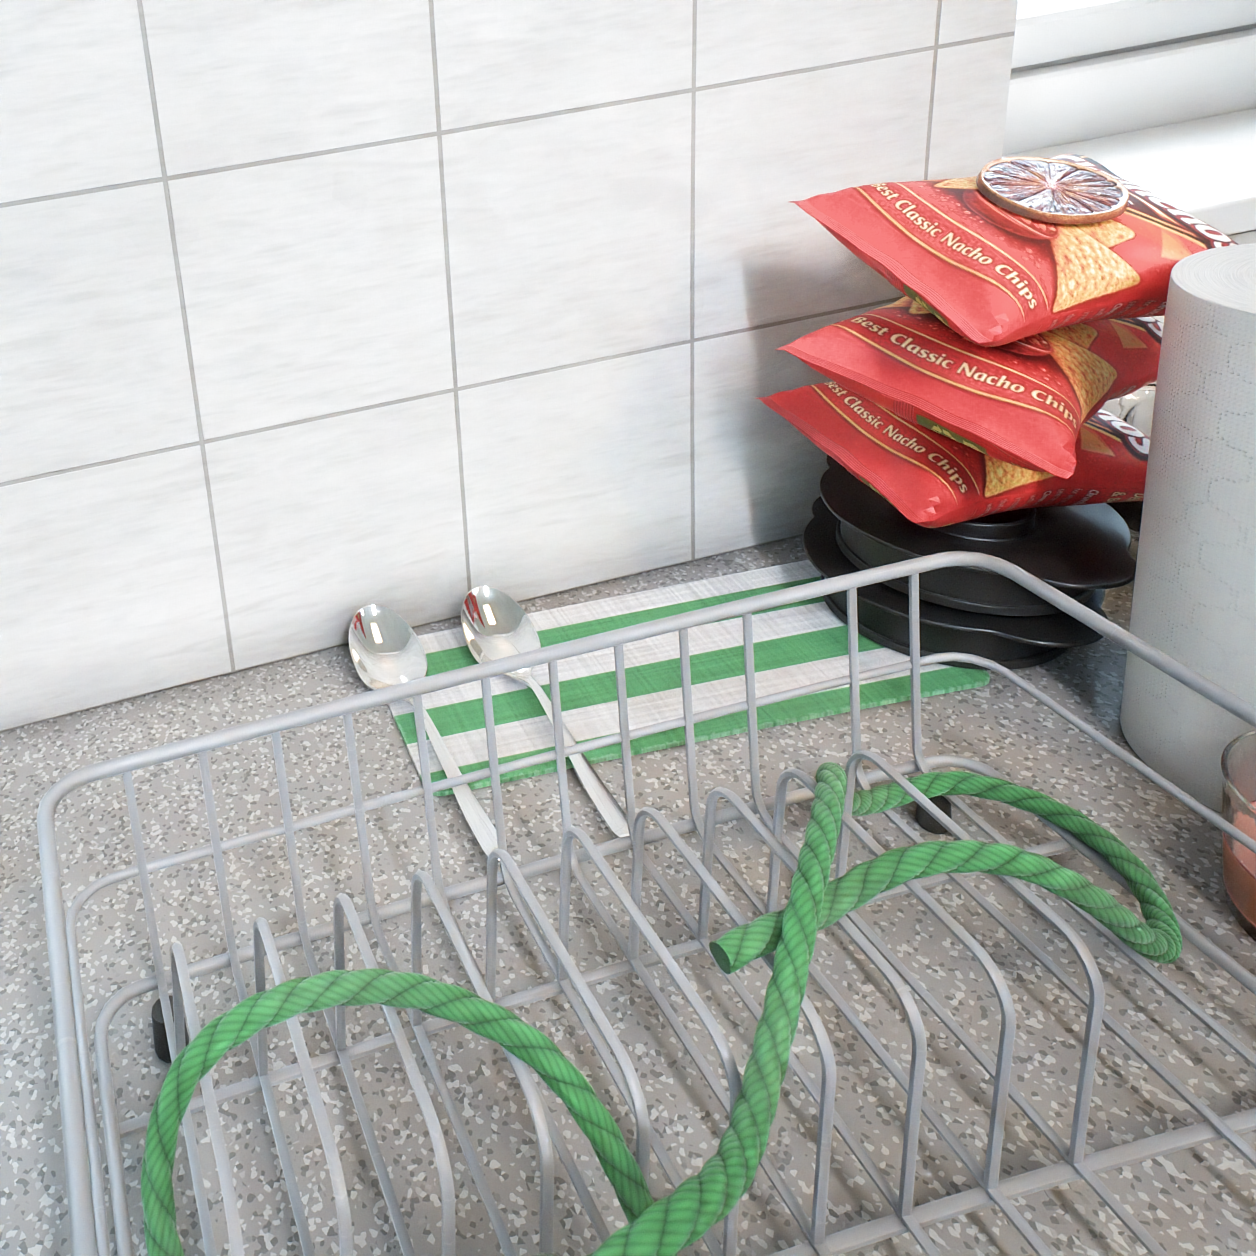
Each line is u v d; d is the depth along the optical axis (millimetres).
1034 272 566
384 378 692
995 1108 399
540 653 511
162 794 637
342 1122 467
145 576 692
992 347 606
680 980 394
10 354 636
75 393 651
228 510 693
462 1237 428
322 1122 364
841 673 667
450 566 740
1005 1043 391
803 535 736
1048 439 571
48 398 648
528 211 684
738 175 709
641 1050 482
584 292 707
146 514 681
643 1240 306
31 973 545
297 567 715
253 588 712
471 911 548
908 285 587
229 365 667
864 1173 436
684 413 748
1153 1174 432
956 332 593
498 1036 374
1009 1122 449
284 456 692
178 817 621
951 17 712
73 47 599
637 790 605
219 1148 360
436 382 701
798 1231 422
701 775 610
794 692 548
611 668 689
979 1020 483
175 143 625
